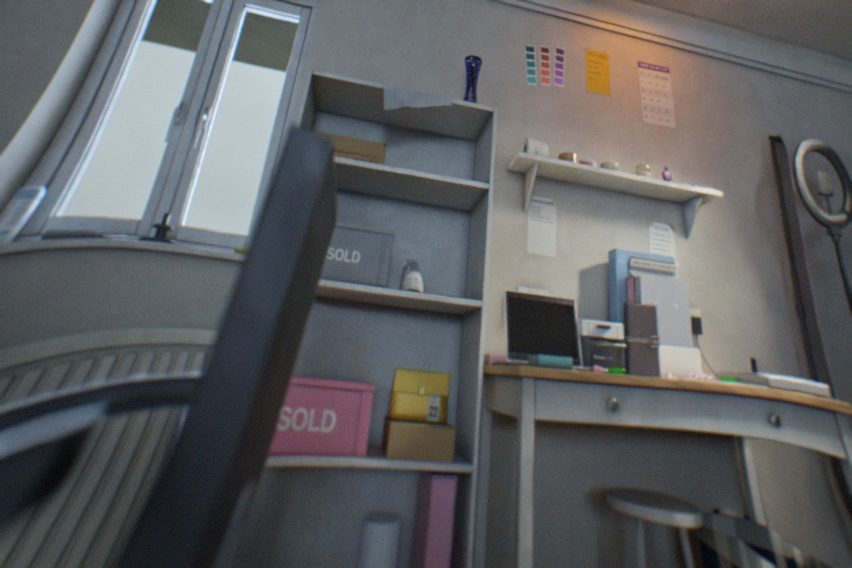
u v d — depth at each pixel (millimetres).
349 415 1604
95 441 1644
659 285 2167
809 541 2212
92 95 2207
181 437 537
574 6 2934
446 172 2336
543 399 1575
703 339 2398
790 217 2737
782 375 2440
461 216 2279
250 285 600
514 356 1896
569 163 2336
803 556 1935
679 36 3077
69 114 2159
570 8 2924
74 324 1794
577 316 2274
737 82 3082
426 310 2090
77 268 1845
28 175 2053
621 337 2054
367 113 2253
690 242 2577
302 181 664
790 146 2809
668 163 2721
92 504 1616
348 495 1786
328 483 1782
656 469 2120
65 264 1844
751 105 3044
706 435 2231
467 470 1623
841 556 2237
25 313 1788
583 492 2011
